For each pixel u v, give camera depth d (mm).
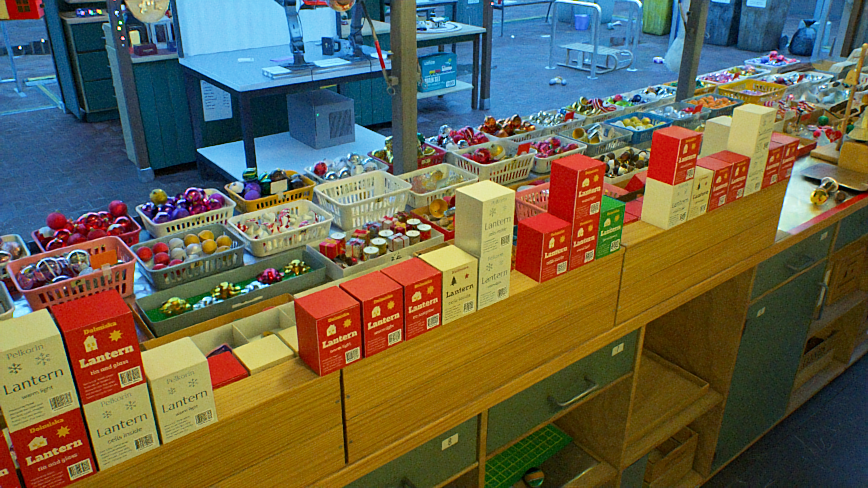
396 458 1288
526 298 1332
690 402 2128
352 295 1094
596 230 1395
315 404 1088
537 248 1320
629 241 1510
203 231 1866
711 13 9822
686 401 2107
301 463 1113
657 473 2171
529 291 1327
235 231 1919
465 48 9575
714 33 9886
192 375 929
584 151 2603
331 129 4922
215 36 4791
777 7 9224
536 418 1541
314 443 1116
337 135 4971
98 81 6148
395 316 1128
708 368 2189
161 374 905
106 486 908
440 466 1381
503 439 1488
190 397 939
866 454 2554
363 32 5641
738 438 2379
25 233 4201
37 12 1098
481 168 2261
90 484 894
